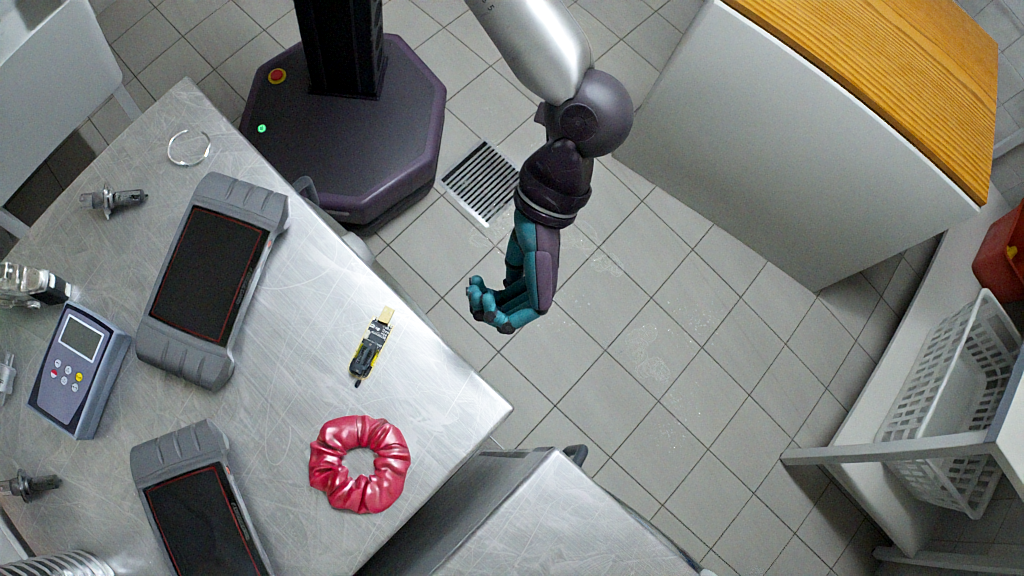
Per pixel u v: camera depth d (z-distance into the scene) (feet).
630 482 5.480
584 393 5.622
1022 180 5.943
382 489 2.136
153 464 1.969
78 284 2.191
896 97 3.816
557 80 1.639
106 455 2.056
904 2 4.134
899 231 4.583
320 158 4.927
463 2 6.453
